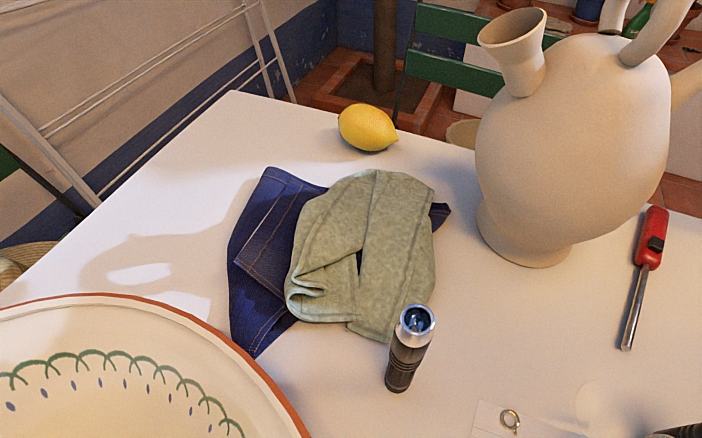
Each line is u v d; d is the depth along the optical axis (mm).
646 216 418
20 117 677
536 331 335
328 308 330
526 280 372
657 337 331
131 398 238
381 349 323
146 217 413
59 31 797
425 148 503
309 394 296
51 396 231
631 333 319
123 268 367
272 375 305
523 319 343
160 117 1161
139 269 367
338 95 1743
